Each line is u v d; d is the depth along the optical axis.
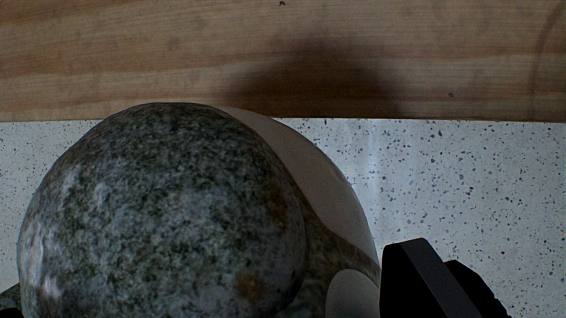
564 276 0.818
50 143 1.155
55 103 0.210
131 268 0.074
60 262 0.081
